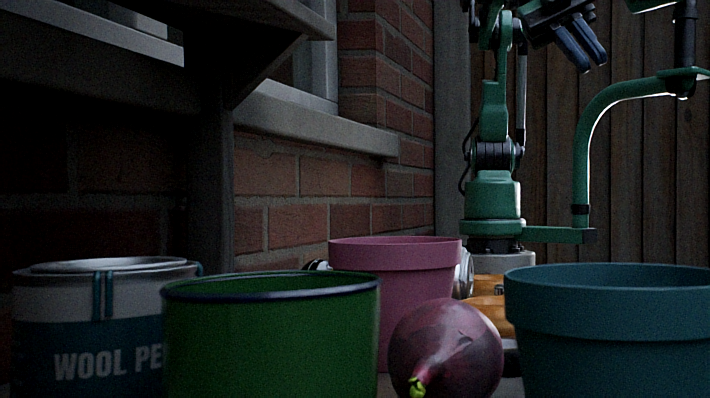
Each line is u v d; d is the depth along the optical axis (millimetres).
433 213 1988
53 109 637
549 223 1983
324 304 325
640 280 383
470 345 433
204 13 705
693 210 1942
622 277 385
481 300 718
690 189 1942
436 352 424
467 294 768
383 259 548
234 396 314
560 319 288
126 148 723
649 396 287
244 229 944
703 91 1938
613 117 1959
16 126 601
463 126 1975
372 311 352
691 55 965
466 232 1150
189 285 372
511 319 314
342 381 334
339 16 1492
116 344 390
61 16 761
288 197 1071
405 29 1710
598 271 386
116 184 709
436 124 1983
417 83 1817
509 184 1151
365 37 1486
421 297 564
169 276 408
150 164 757
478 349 435
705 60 1937
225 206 787
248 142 954
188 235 787
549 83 1978
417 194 1813
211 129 782
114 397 390
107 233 697
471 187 1155
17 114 602
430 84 1955
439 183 1985
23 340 389
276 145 1033
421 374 398
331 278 408
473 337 436
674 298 280
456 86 1975
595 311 281
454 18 1973
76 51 613
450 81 1977
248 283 401
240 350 313
